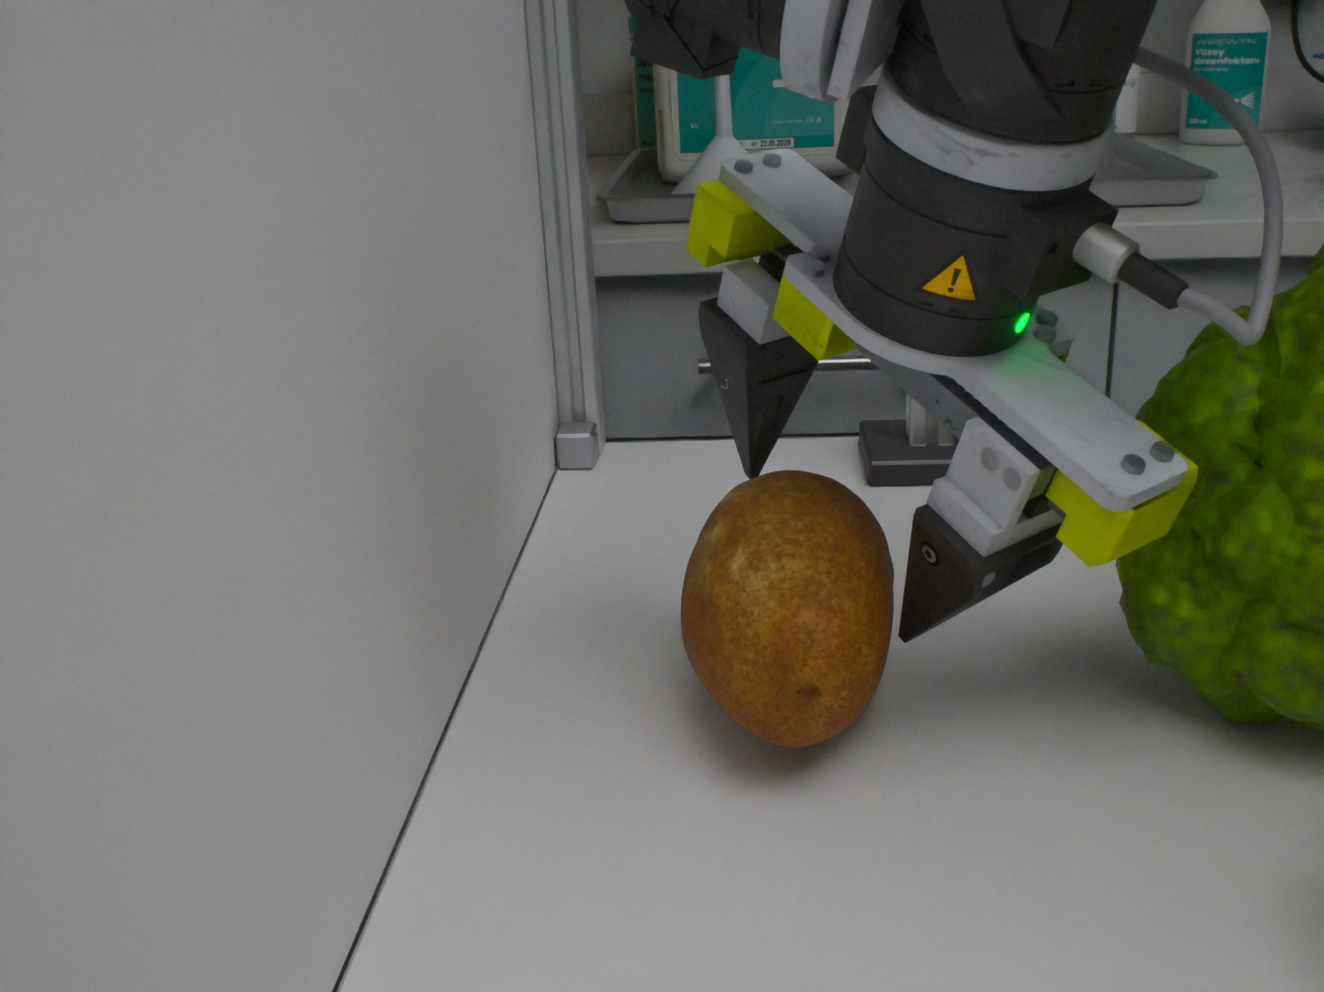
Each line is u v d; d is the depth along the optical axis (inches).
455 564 15.93
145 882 7.87
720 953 11.41
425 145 14.87
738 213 14.52
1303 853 12.22
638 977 11.18
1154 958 11.03
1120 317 38.55
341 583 11.68
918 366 12.71
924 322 12.44
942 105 11.12
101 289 7.51
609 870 12.59
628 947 11.54
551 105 21.93
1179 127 53.69
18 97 6.66
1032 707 15.01
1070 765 13.85
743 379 15.20
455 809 13.69
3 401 6.51
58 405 7.03
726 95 41.67
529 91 21.59
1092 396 12.51
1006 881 12.11
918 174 11.54
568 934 11.75
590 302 23.05
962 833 12.85
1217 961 10.94
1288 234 36.48
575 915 11.99
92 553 7.36
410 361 14.10
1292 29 53.94
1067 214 11.46
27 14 6.75
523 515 20.37
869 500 21.34
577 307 23.07
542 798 13.80
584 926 11.84
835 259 13.70
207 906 8.73
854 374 39.86
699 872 12.49
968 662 16.09
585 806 13.63
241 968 9.26
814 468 22.90
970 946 11.31
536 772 14.28
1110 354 39.28
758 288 14.65
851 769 14.02
